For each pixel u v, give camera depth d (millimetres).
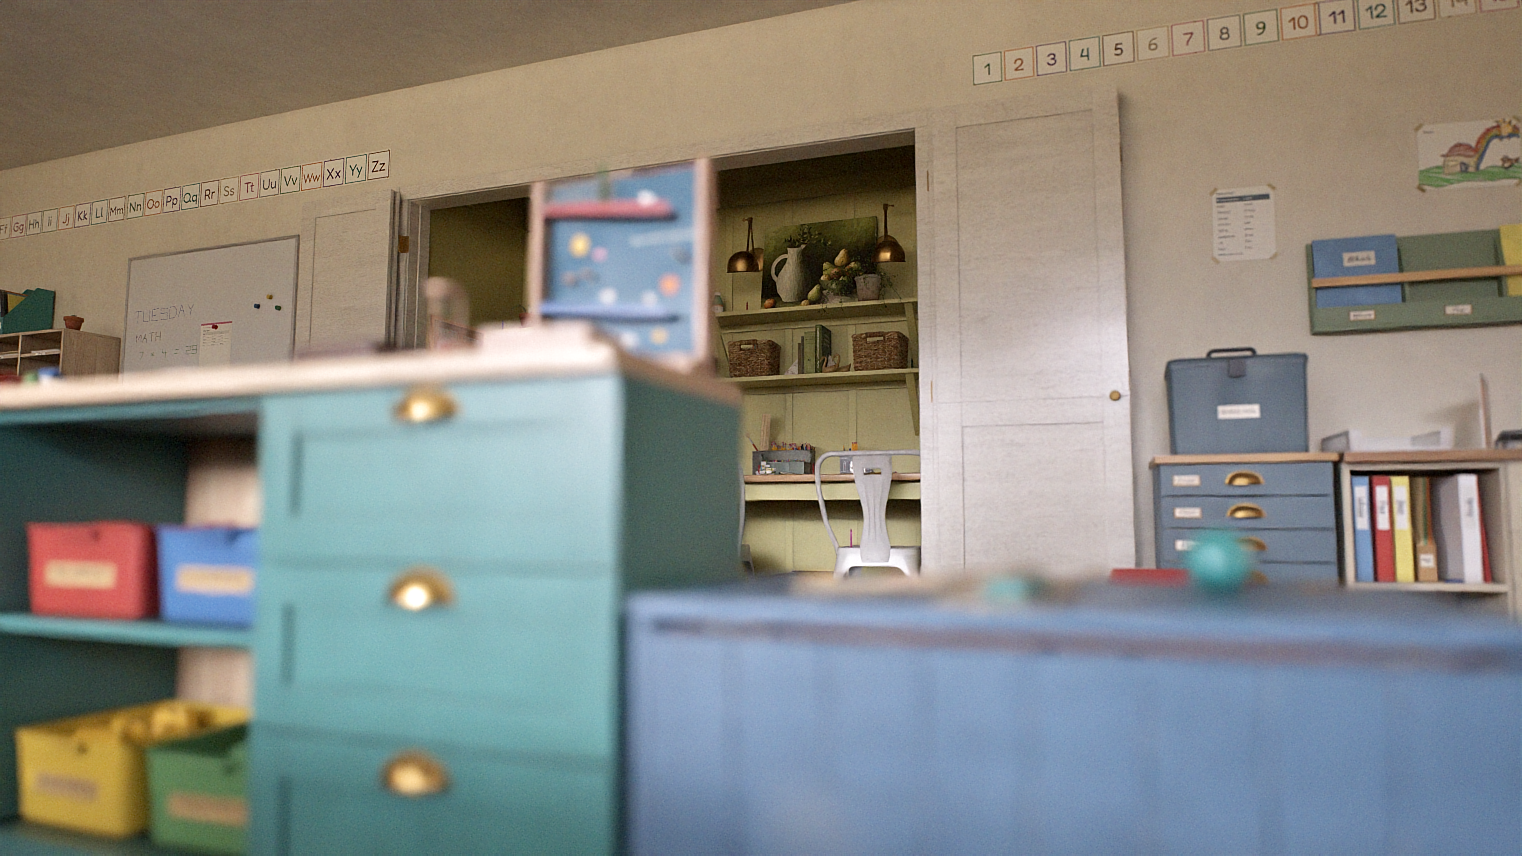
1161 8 3292
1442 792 727
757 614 920
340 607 1185
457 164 4293
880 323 4515
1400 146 3000
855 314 4486
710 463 1314
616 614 1053
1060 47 3400
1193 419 2825
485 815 1096
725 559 1355
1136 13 3320
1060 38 3404
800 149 3755
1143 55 3298
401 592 1122
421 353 1291
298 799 1192
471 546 1125
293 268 4570
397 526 1165
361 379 1179
